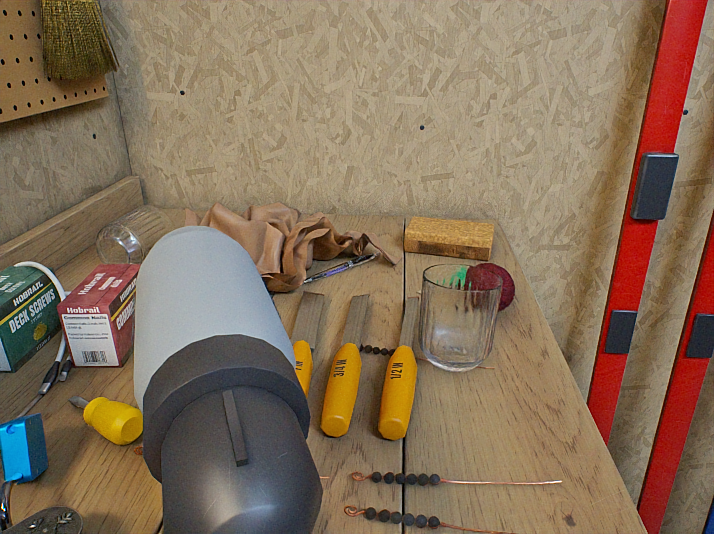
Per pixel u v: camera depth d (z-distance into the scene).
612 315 0.882
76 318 0.492
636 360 1.030
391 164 0.907
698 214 0.899
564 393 0.484
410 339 0.532
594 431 0.439
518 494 0.381
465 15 0.801
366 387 0.490
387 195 0.931
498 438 0.431
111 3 0.837
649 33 0.791
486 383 0.496
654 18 0.782
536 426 0.444
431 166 0.903
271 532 0.134
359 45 0.832
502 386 0.492
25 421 0.367
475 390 0.487
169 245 0.255
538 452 0.417
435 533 0.351
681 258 0.935
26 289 0.522
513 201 0.917
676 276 0.950
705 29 0.783
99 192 0.842
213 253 0.242
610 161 0.874
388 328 0.585
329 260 0.751
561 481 0.387
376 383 0.496
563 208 0.914
